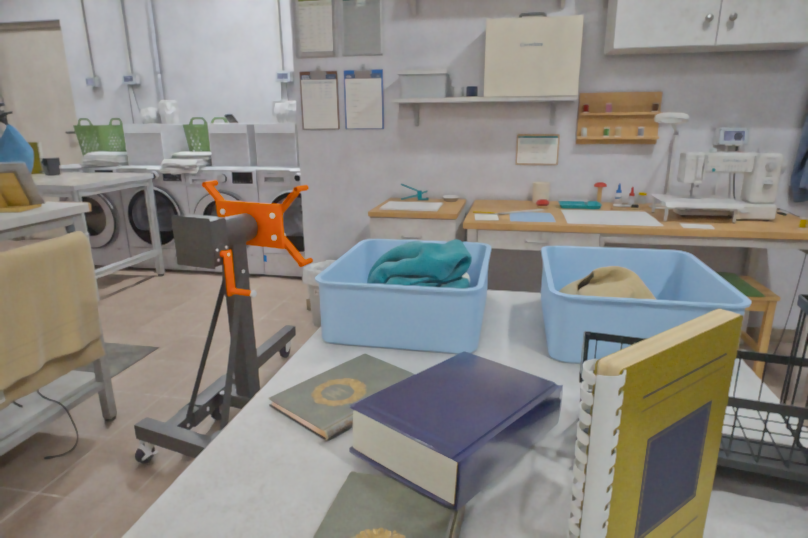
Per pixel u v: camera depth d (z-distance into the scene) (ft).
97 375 6.877
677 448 1.305
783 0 7.256
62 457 6.310
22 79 16.574
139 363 8.749
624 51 8.196
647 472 1.236
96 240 14.151
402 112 9.621
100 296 12.124
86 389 6.703
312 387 2.509
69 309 5.809
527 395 2.125
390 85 9.533
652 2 7.576
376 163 9.980
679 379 1.224
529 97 8.503
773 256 9.013
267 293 12.243
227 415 6.085
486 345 3.075
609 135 8.976
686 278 3.509
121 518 5.333
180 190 13.404
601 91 8.856
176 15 14.651
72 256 5.831
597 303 2.714
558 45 8.193
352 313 3.017
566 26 8.098
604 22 8.569
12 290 5.175
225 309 11.225
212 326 6.312
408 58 9.342
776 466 1.833
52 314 5.626
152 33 14.795
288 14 14.024
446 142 9.608
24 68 16.454
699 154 7.505
